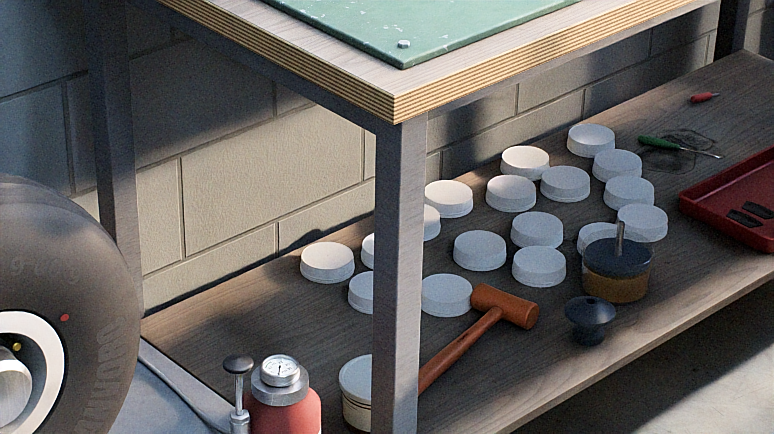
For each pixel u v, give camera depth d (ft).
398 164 6.712
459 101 6.859
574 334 8.870
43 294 6.202
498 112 11.013
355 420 8.113
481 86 6.649
